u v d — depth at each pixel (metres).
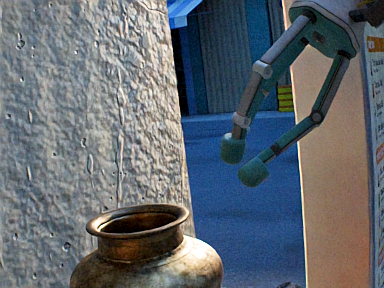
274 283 2.247
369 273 0.732
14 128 0.478
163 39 0.697
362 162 0.707
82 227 0.558
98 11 0.582
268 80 0.502
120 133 0.617
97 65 0.582
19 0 0.478
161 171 0.689
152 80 0.674
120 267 0.409
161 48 0.692
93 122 0.576
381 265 0.799
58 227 0.526
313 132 0.742
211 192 4.153
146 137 0.662
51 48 0.519
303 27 0.443
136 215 0.485
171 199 0.709
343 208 0.738
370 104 0.711
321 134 0.735
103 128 0.591
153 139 0.675
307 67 0.726
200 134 8.083
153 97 0.676
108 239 0.417
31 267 0.491
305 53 0.723
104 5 0.591
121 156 0.618
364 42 0.696
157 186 0.681
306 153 0.755
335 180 0.737
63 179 0.535
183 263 0.415
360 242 0.732
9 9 0.468
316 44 0.493
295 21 0.448
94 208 0.575
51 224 0.518
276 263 2.481
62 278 0.528
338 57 0.464
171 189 0.709
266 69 0.433
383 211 0.798
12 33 0.473
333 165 0.734
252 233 2.996
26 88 0.491
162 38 0.695
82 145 0.561
